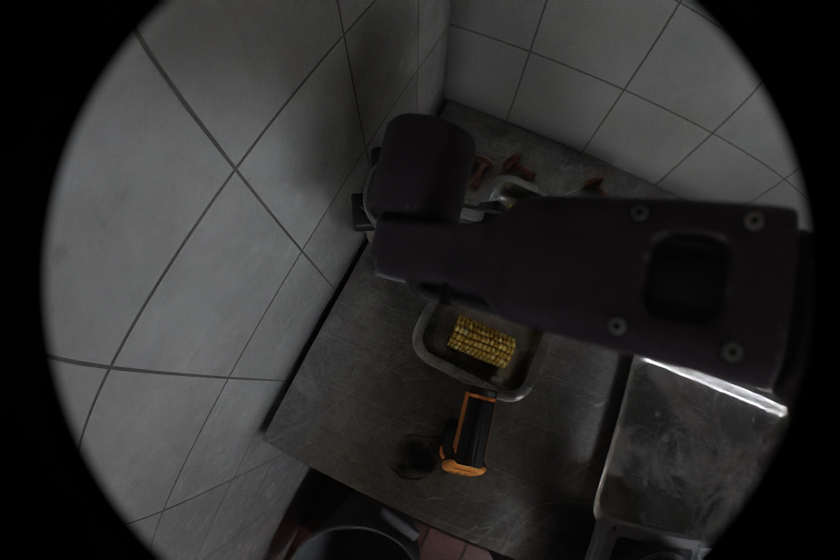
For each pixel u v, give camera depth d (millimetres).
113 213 149
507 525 421
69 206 124
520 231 122
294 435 445
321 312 502
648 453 450
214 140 193
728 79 364
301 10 207
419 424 456
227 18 160
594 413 468
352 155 382
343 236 459
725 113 408
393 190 171
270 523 721
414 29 381
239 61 183
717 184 517
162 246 189
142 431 225
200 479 337
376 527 766
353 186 421
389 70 372
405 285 514
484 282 134
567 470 444
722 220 82
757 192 485
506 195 555
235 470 422
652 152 530
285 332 410
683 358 85
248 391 376
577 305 104
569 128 566
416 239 165
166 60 140
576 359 490
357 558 1107
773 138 390
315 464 436
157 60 135
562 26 417
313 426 450
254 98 208
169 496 286
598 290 101
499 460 446
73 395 154
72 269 136
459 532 417
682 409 470
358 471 436
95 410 175
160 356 221
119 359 185
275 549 899
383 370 476
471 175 576
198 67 159
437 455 446
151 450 242
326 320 494
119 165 142
